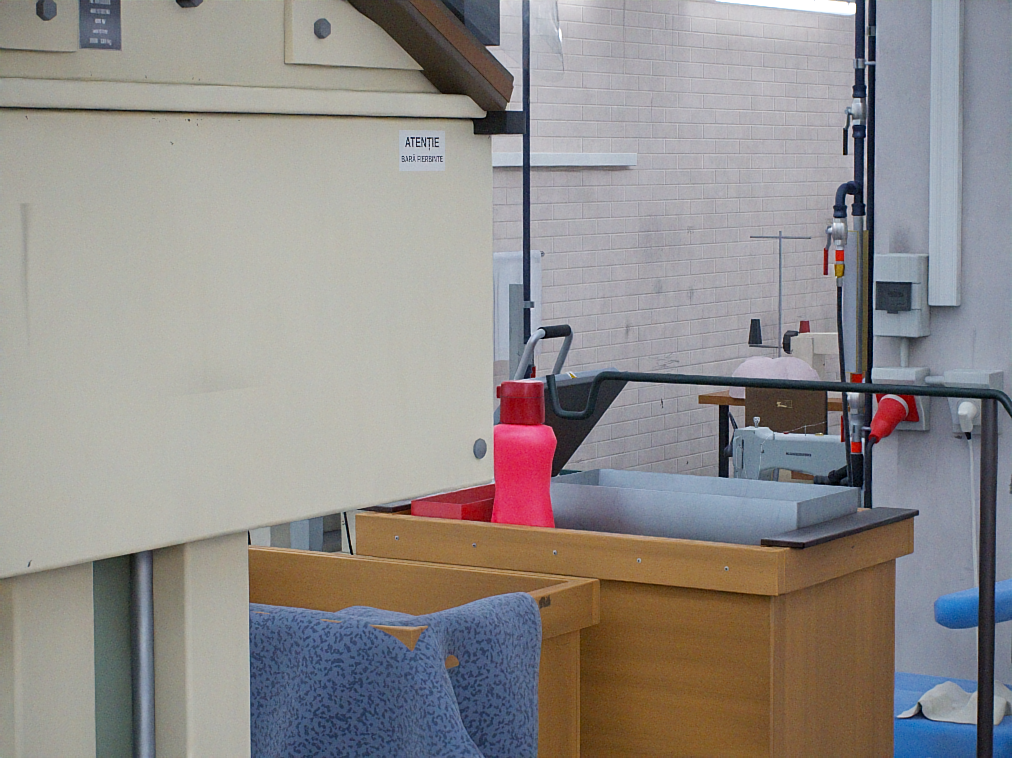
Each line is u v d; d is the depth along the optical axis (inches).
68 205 62.26
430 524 130.04
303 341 70.44
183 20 66.30
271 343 69.24
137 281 64.51
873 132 213.78
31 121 61.05
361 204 72.44
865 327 214.01
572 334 259.05
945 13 204.38
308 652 111.70
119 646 70.50
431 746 108.14
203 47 67.02
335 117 71.30
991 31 203.53
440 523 129.70
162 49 65.65
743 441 303.41
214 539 70.98
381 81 73.80
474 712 113.04
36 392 61.60
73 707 66.41
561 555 125.91
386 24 72.87
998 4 203.05
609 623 125.53
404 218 74.25
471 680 112.89
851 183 210.87
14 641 64.61
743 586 120.54
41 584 65.19
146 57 65.14
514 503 130.21
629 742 125.42
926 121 207.10
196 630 70.49
